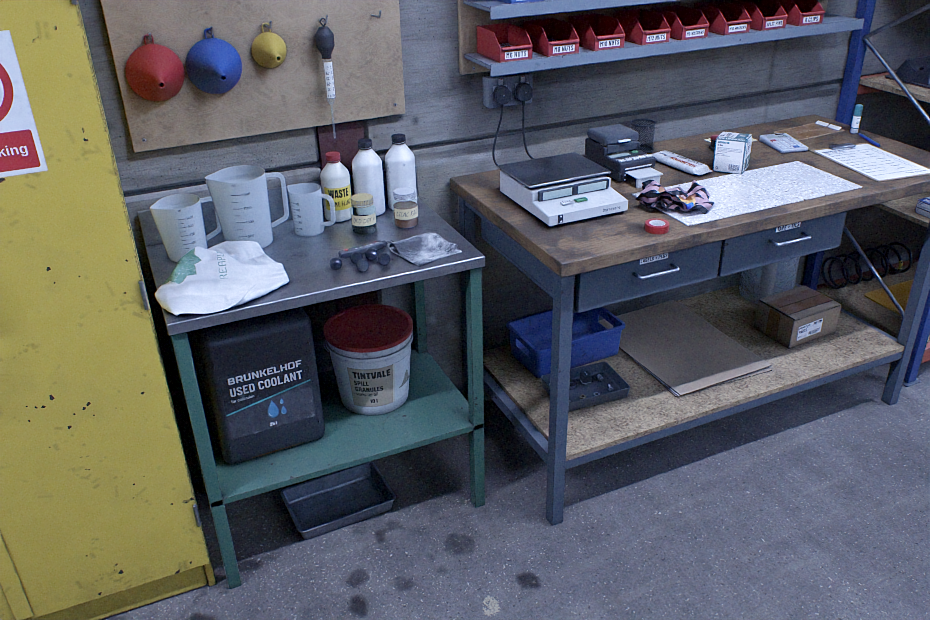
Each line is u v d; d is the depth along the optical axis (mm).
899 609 2175
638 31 2423
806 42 2918
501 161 2614
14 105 1560
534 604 2221
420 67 2366
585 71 2597
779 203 2296
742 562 2334
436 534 2458
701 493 2588
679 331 2949
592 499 2576
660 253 2118
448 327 2815
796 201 2308
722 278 3270
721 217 2217
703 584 2267
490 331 2899
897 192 2403
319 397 2287
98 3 1961
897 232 3604
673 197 2244
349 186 2332
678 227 2173
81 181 1670
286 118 2248
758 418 2921
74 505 1985
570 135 2679
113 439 1952
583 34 2404
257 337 2112
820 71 3006
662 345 2869
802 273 3459
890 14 3026
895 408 2953
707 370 2724
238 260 2131
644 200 2291
